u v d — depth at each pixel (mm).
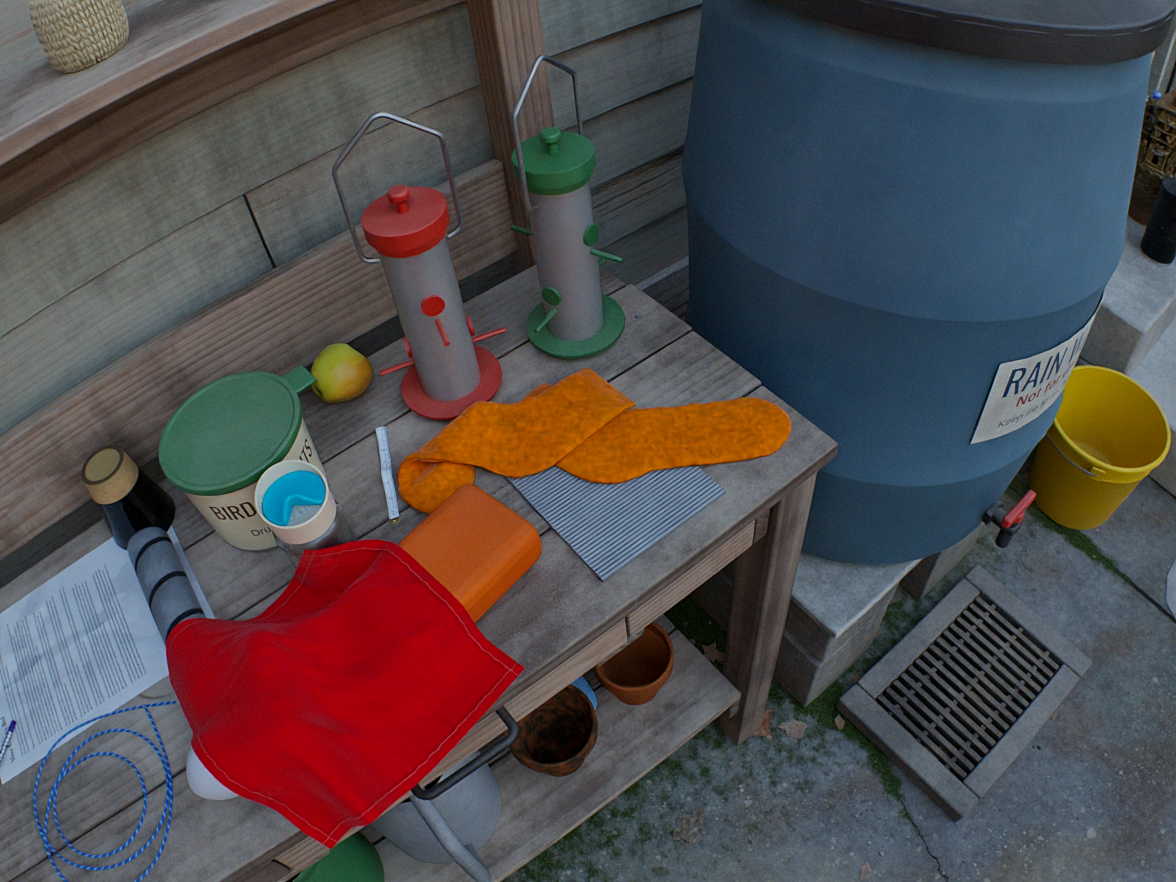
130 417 866
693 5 1101
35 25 512
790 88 742
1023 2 601
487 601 740
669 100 1201
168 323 903
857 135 722
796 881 1301
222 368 914
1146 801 1276
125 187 778
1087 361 1761
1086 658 1444
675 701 1301
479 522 763
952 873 1266
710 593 1591
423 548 749
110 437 861
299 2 581
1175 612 1515
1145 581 1578
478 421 876
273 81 820
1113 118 670
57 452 822
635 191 1274
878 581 1226
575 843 1388
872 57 669
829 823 1362
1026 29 584
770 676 1310
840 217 786
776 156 799
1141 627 1511
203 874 606
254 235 917
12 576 934
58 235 754
